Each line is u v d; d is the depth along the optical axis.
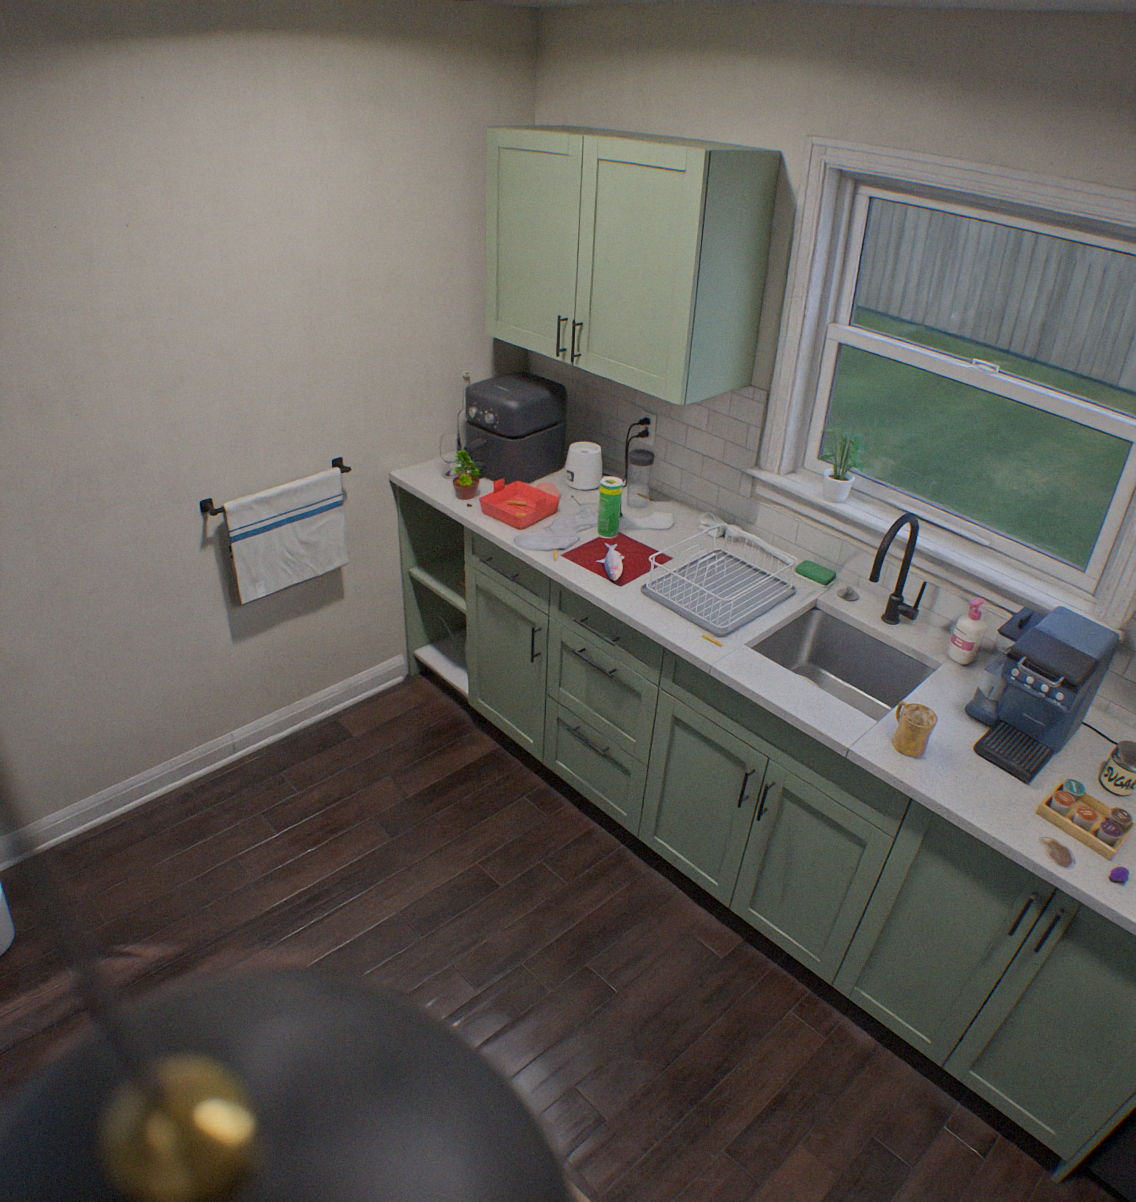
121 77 1.882
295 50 2.138
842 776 1.983
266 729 3.116
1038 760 1.819
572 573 2.489
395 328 2.784
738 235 2.192
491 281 2.735
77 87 1.826
